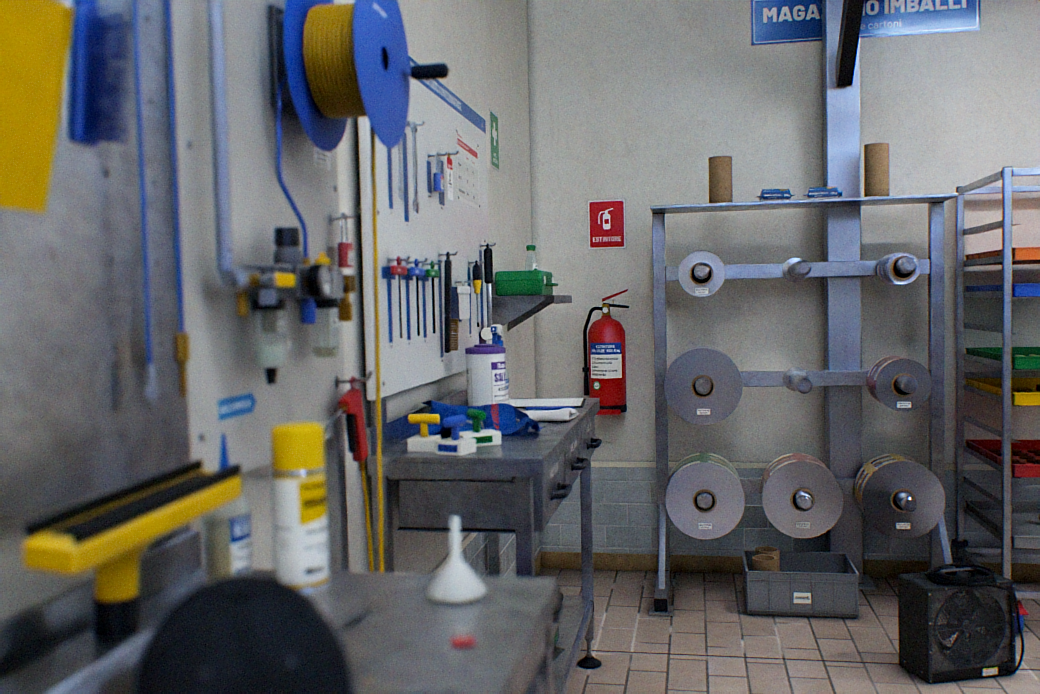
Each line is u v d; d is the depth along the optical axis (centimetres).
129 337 114.1
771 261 410.0
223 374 136.7
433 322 242.0
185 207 127.1
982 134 392.2
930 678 295.9
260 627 67.0
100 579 97.1
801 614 360.0
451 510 208.1
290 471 115.3
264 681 64.1
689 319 417.6
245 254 143.9
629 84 416.9
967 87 392.3
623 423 425.3
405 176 228.3
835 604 357.2
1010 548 335.6
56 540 83.5
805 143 404.9
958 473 394.1
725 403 375.5
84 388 105.5
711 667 313.7
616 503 427.2
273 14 152.4
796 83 404.3
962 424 392.8
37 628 95.9
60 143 102.1
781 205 377.2
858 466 394.1
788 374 391.2
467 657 93.5
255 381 146.6
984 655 303.1
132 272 114.9
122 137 113.2
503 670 90.0
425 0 260.5
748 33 406.7
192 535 125.6
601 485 428.0
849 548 396.5
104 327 109.3
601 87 419.1
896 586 395.3
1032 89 387.9
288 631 67.6
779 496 373.7
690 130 413.2
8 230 94.2
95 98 100.4
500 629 101.2
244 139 144.1
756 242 410.7
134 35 111.3
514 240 385.2
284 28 144.9
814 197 376.6
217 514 143.6
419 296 238.6
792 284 409.0
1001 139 391.0
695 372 377.0
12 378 94.4
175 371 124.1
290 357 159.4
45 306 99.4
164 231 122.0
